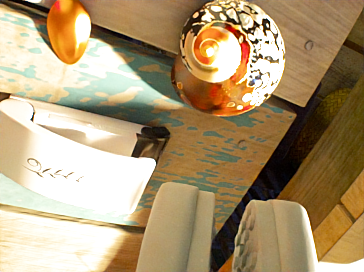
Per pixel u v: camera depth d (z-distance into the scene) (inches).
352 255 8.80
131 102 7.65
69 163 6.21
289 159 38.34
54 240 9.52
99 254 10.41
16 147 6.13
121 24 6.59
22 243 9.27
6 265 9.67
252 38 6.04
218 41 5.86
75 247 9.93
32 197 8.37
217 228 11.21
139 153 7.55
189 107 8.16
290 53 8.07
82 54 6.65
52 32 6.10
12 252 9.39
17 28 6.00
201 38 6.00
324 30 7.94
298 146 35.72
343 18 7.88
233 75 6.29
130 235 10.23
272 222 1.99
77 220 9.52
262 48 6.12
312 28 7.82
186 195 2.10
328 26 7.90
